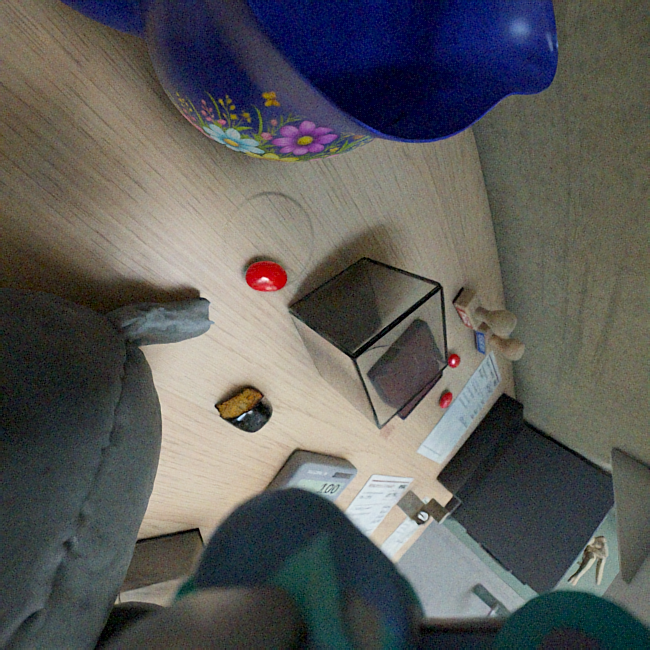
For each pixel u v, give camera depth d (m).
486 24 0.080
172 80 0.075
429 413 0.431
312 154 0.097
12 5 0.081
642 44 0.124
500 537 0.682
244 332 0.200
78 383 0.084
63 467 0.070
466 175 0.267
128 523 0.084
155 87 0.116
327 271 0.220
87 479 0.075
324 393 0.274
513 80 0.083
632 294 0.257
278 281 0.183
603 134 0.173
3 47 0.083
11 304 0.082
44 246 0.117
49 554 0.057
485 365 0.485
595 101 0.160
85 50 0.095
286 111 0.072
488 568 0.992
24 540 0.054
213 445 0.223
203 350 0.188
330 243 0.211
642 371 0.320
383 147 0.203
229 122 0.081
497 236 0.345
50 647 0.050
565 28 0.140
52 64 0.091
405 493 0.522
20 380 0.069
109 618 0.087
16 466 0.060
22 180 0.101
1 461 0.058
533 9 0.072
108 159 0.119
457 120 0.079
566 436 0.671
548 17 0.073
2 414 0.062
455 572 1.066
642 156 0.164
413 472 0.497
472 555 1.044
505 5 0.073
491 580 0.970
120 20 0.079
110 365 0.102
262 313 0.203
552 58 0.082
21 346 0.074
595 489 0.625
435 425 0.465
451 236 0.291
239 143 0.094
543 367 0.508
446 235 0.285
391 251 0.250
